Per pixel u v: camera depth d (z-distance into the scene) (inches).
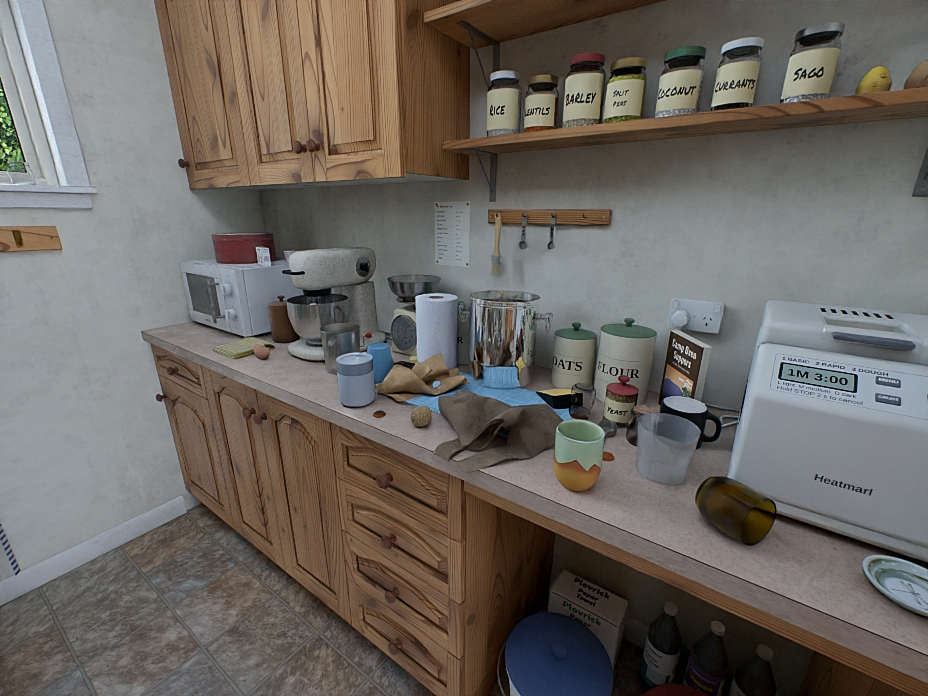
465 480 32.80
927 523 22.06
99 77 58.35
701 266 40.16
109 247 62.74
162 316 70.07
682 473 31.38
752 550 24.22
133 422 69.56
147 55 62.10
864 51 30.65
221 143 60.64
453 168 49.48
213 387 58.68
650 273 42.95
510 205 50.04
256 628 56.97
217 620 58.05
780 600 21.52
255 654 53.62
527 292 48.62
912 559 23.65
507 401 43.03
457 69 46.81
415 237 59.83
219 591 62.49
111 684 50.13
